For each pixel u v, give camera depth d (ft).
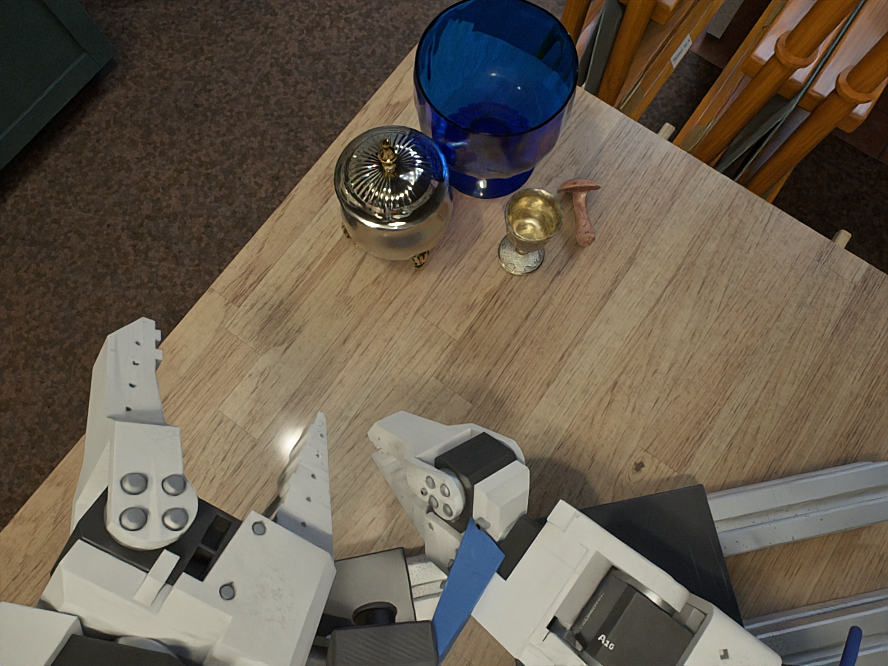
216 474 1.560
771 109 2.116
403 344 1.644
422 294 1.678
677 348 1.645
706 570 1.368
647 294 1.681
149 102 5.225
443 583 0.810
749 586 1.503
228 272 1.690
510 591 0.777
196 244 4.918
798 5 1.885
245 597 0.509
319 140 5.147
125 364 0.624
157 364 0.661
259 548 0.547
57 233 4.934
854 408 1.609
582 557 0.761
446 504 0.840
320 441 0.721
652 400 1.611
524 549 0.808
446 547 0.900
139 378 0.621
